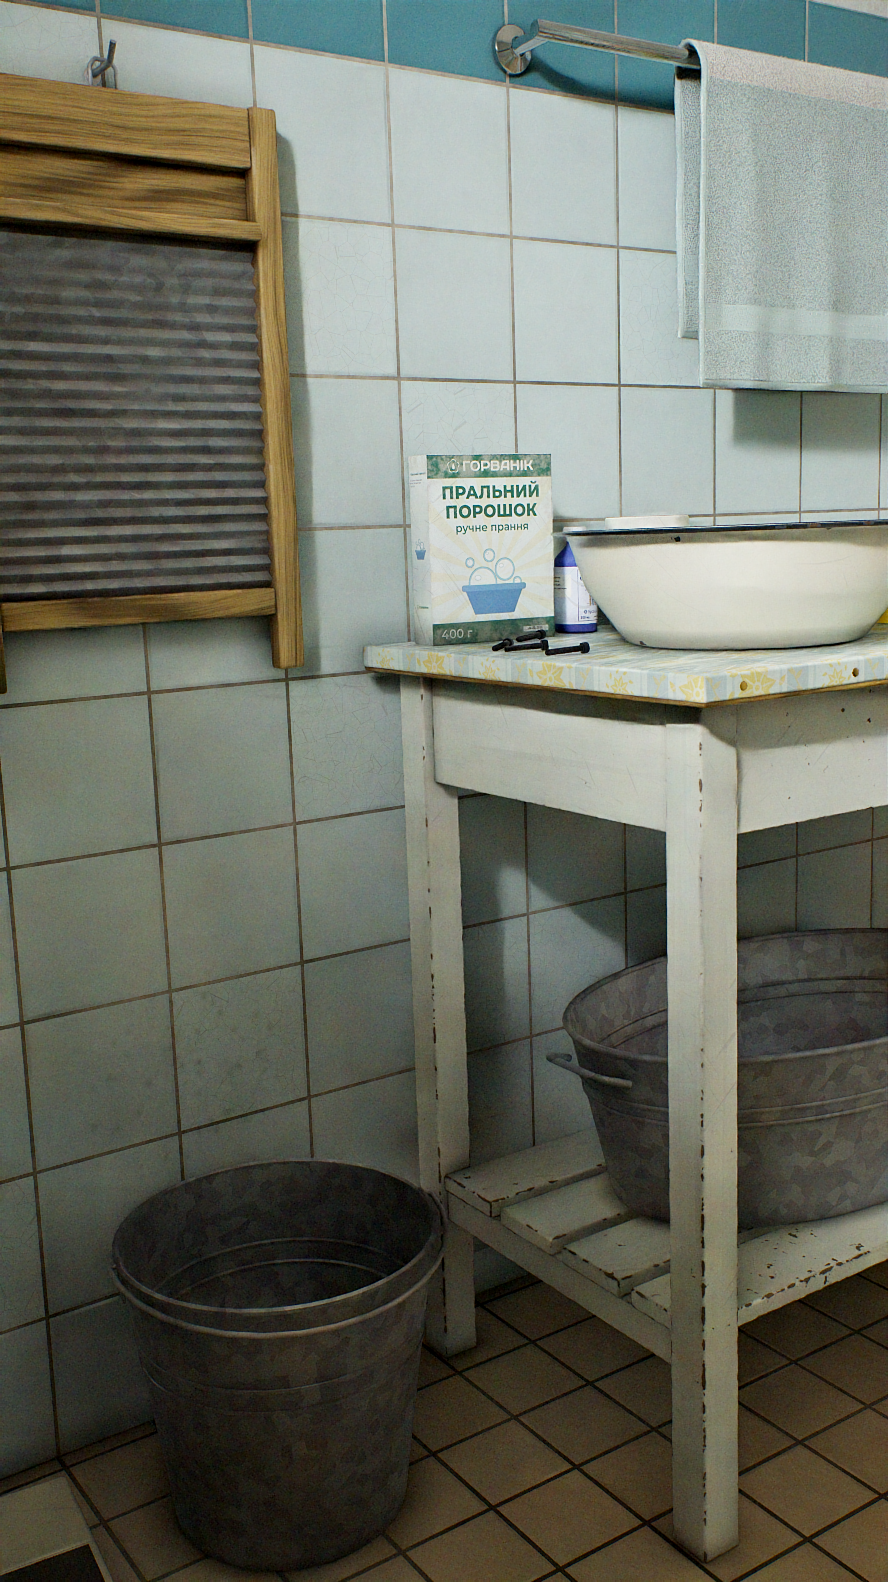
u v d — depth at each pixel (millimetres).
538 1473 1417
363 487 1520
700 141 1642
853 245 1746
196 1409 1259
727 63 1599
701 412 1765
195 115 1336
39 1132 1413
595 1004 1589
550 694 1328
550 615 1536
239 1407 1243
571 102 1602
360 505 1520
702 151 1597
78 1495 1411
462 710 1448
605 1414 1506
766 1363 1587
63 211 1267
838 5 1802
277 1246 1496
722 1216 1243
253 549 1432
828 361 1739
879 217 1762
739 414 1800
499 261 1577
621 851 1785
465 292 1558
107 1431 1496
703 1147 1220
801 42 1777
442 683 1471
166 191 1345
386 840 1592
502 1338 1652
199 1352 1236
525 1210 1491
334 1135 1604
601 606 1379
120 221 1296
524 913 1713
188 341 1368
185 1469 1297
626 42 1540
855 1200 1457
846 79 1705
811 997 1770
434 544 1461
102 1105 1446
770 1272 1353
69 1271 1449
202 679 1446
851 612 1286
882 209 1763
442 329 1548
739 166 1629
